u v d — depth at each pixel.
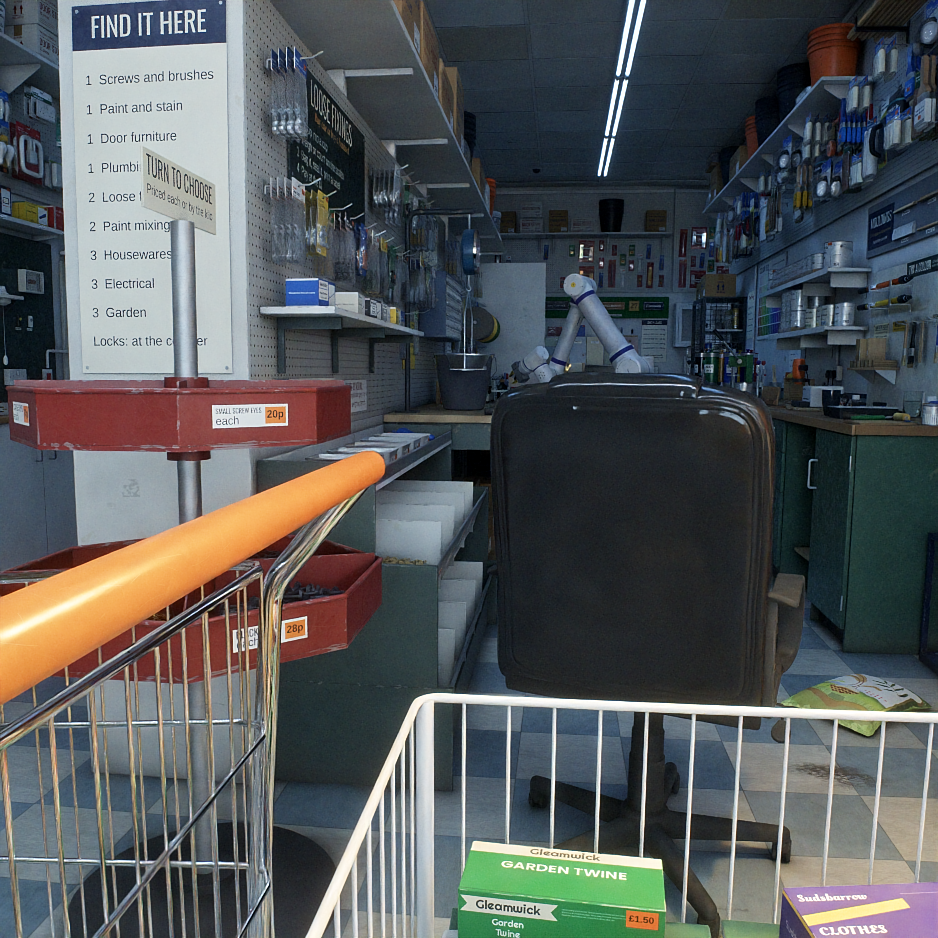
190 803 0.572
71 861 0.766
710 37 5.365
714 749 2.413
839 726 2.567
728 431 1.365
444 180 4.579
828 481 3.434
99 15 1.992
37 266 4.691
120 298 2.069
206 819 1.645
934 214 3.732
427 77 2.995
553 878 0.660
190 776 0.570
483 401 4.096
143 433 1.280
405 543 2.417
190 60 1.981
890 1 3.723
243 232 2.021
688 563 1.469
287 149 2.308
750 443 1.359
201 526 0.371
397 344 3.930
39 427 1.298
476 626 3.173
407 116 3.421
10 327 4.470
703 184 9.642
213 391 1.299
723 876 1.793
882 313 4.323
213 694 2.171
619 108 6.567
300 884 1.691
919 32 3.328
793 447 4.158
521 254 9.982
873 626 3.235
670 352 9.948
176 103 1.997
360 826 0.520
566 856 0.691
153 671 1.265
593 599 1.567
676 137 7.717
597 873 0.667
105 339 2.085
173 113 2.001
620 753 2.388
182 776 2.209
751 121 6.271
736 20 5.090
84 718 2.587
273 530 0.440
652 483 1.449
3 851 1.852
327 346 2.754
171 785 2.175
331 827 1.985
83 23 1.998
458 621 2.730
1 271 4.382
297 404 1.395
